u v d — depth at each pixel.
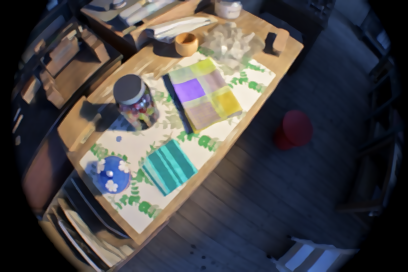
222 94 0.575
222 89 0.581
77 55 0.625
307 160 1.437
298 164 1.420
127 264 0.988
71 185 0.691
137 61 0.631
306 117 1.279
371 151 1.187
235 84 0.609
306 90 1.738
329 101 1.711
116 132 0.518
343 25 2.586
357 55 2.199
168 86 0.592
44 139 0.485
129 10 0.673
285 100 1.664
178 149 0.500
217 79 0.594
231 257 1.093
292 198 1.301
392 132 0.954
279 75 0.642
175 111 0.558
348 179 1.363
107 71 0.648
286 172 1.390
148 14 0.700
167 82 0.598
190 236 1.157
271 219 1.230
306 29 1.233
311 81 1.797
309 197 1.302
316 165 1.420
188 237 1.152
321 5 1.151
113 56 0.641
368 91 1.878
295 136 1.211
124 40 0.696
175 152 0.500
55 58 0.517
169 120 0.545
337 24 2.535
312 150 1.476
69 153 0.475
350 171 1.398
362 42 2.469
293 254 0.924
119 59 0.651
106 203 0.430
